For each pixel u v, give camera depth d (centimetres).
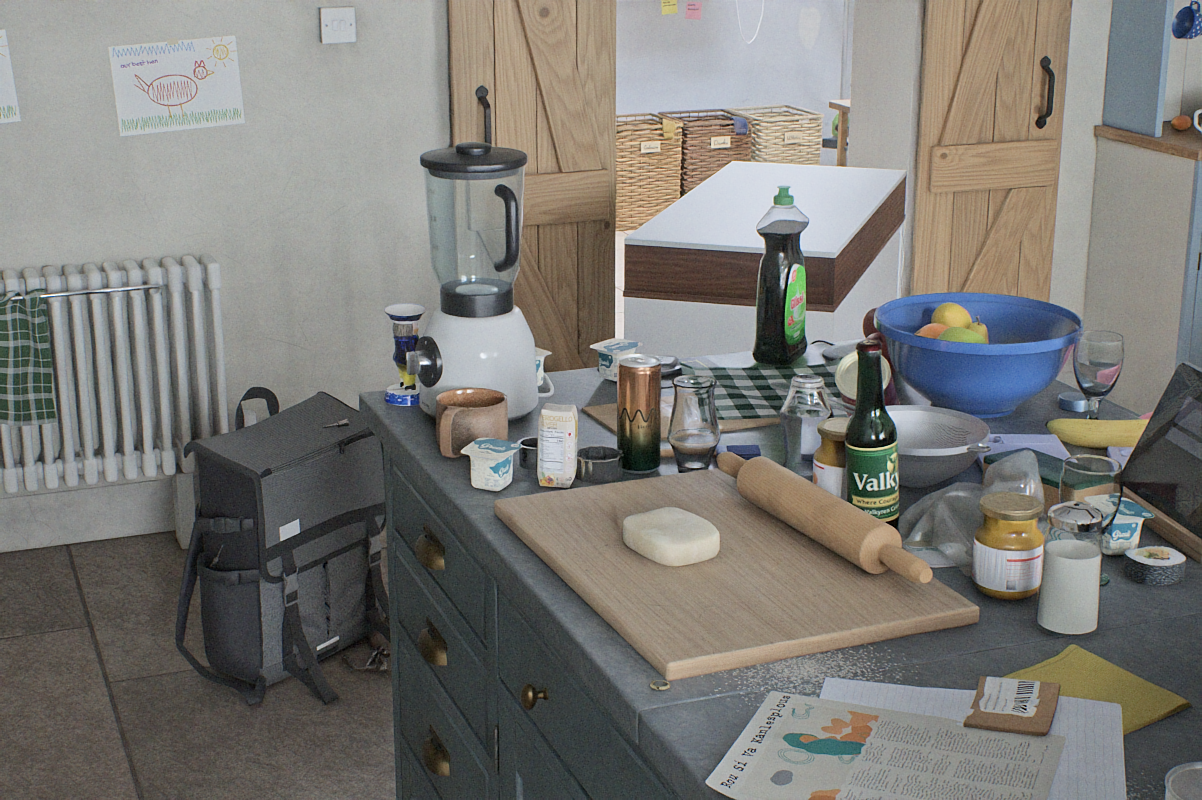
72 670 395.5
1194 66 542.8
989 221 526.3
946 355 252.1
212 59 444.2
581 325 491.0
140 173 446.1
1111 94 533.0
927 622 191.5
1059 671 181.8
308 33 450.8
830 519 205.4
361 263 471.8
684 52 847.6
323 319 472.5
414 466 246.4
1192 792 152.2
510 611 222.2
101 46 434.7
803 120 878.9
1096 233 545.1
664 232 405.8
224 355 466.0
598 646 189.1
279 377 472.6
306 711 376.9
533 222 474.8
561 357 489.0
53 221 442.0
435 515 251.6
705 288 397.9
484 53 459.3
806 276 390.4
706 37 849.3
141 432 451.1
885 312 270.7
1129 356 536.6
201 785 348.1
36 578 443.5
